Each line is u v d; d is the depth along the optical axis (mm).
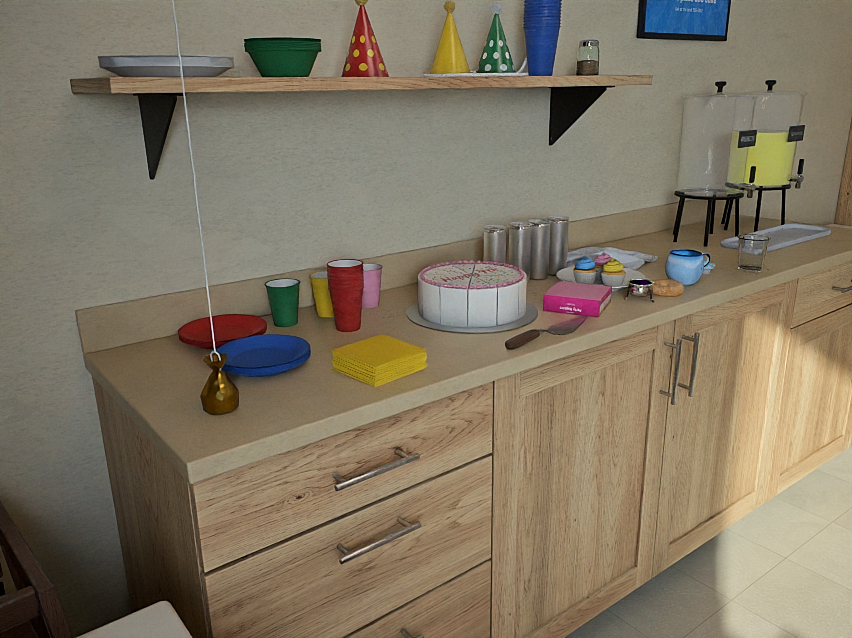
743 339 2001
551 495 1619
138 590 1538
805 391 2339
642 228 2484
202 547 1087
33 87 1297
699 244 2331
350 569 1284
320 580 1247
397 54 1741
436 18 1786
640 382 1734
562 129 2072
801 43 2867
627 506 1831
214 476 1071
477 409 1390
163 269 1515
